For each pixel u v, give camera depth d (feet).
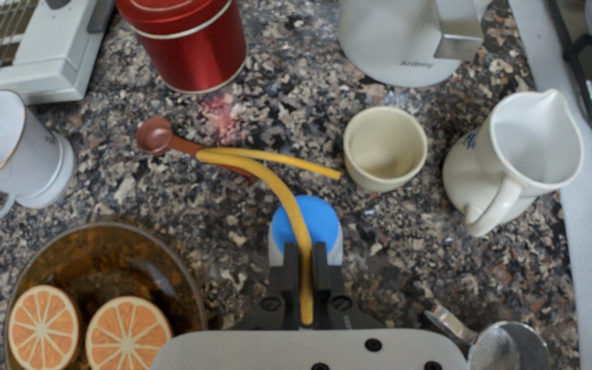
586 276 0.951
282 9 1.295
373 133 1.021
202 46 0.979
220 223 1.045
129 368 0.810
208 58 1.034
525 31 1.250
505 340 0.890
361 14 0.975
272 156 1.076
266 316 0.457
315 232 0.657
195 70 1.061
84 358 0.936
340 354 0.338
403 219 1.020
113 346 0.828
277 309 0.477
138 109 1.187
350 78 1.178
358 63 1.147
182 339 0.364
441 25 0.691
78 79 1.141
